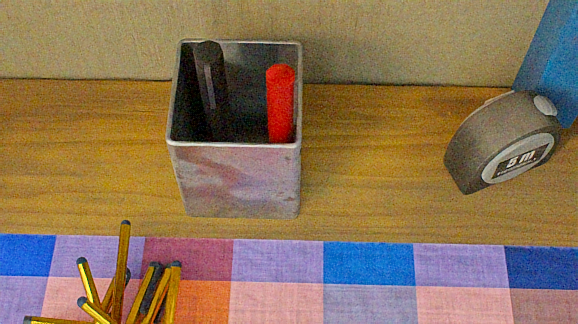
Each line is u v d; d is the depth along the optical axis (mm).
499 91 571
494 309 482
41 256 505
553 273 494
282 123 439
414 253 503
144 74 583
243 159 445
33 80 582
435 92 571
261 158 444
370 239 509
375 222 516
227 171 459
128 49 557
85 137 554
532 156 501
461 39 535
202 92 445
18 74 589
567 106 526
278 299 487
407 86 575
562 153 542
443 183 531
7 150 549
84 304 429
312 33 534
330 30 531
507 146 477
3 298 490
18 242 510
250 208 502
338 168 538
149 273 483
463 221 515
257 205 498
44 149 549
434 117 559
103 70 580
